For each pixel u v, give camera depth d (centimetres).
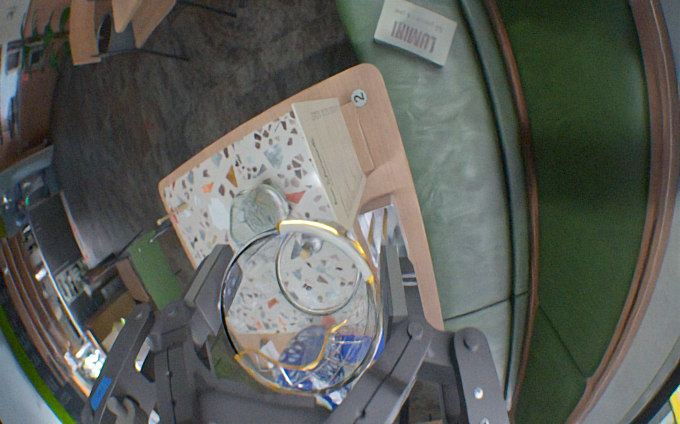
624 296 24.7
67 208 247.7
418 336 6.6
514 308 84.0
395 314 7.6
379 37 57.1
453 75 62.0
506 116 62.1
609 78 21.0
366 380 5.3
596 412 26.7
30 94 112.1
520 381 109.6
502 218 72.7
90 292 172.0
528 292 81.0
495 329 88.1
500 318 85.8
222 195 55.3
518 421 92.5
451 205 74.8
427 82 64.3
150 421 287.9
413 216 47.7
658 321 12.7
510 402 107.7
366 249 52.3
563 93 35.9
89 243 252.1
